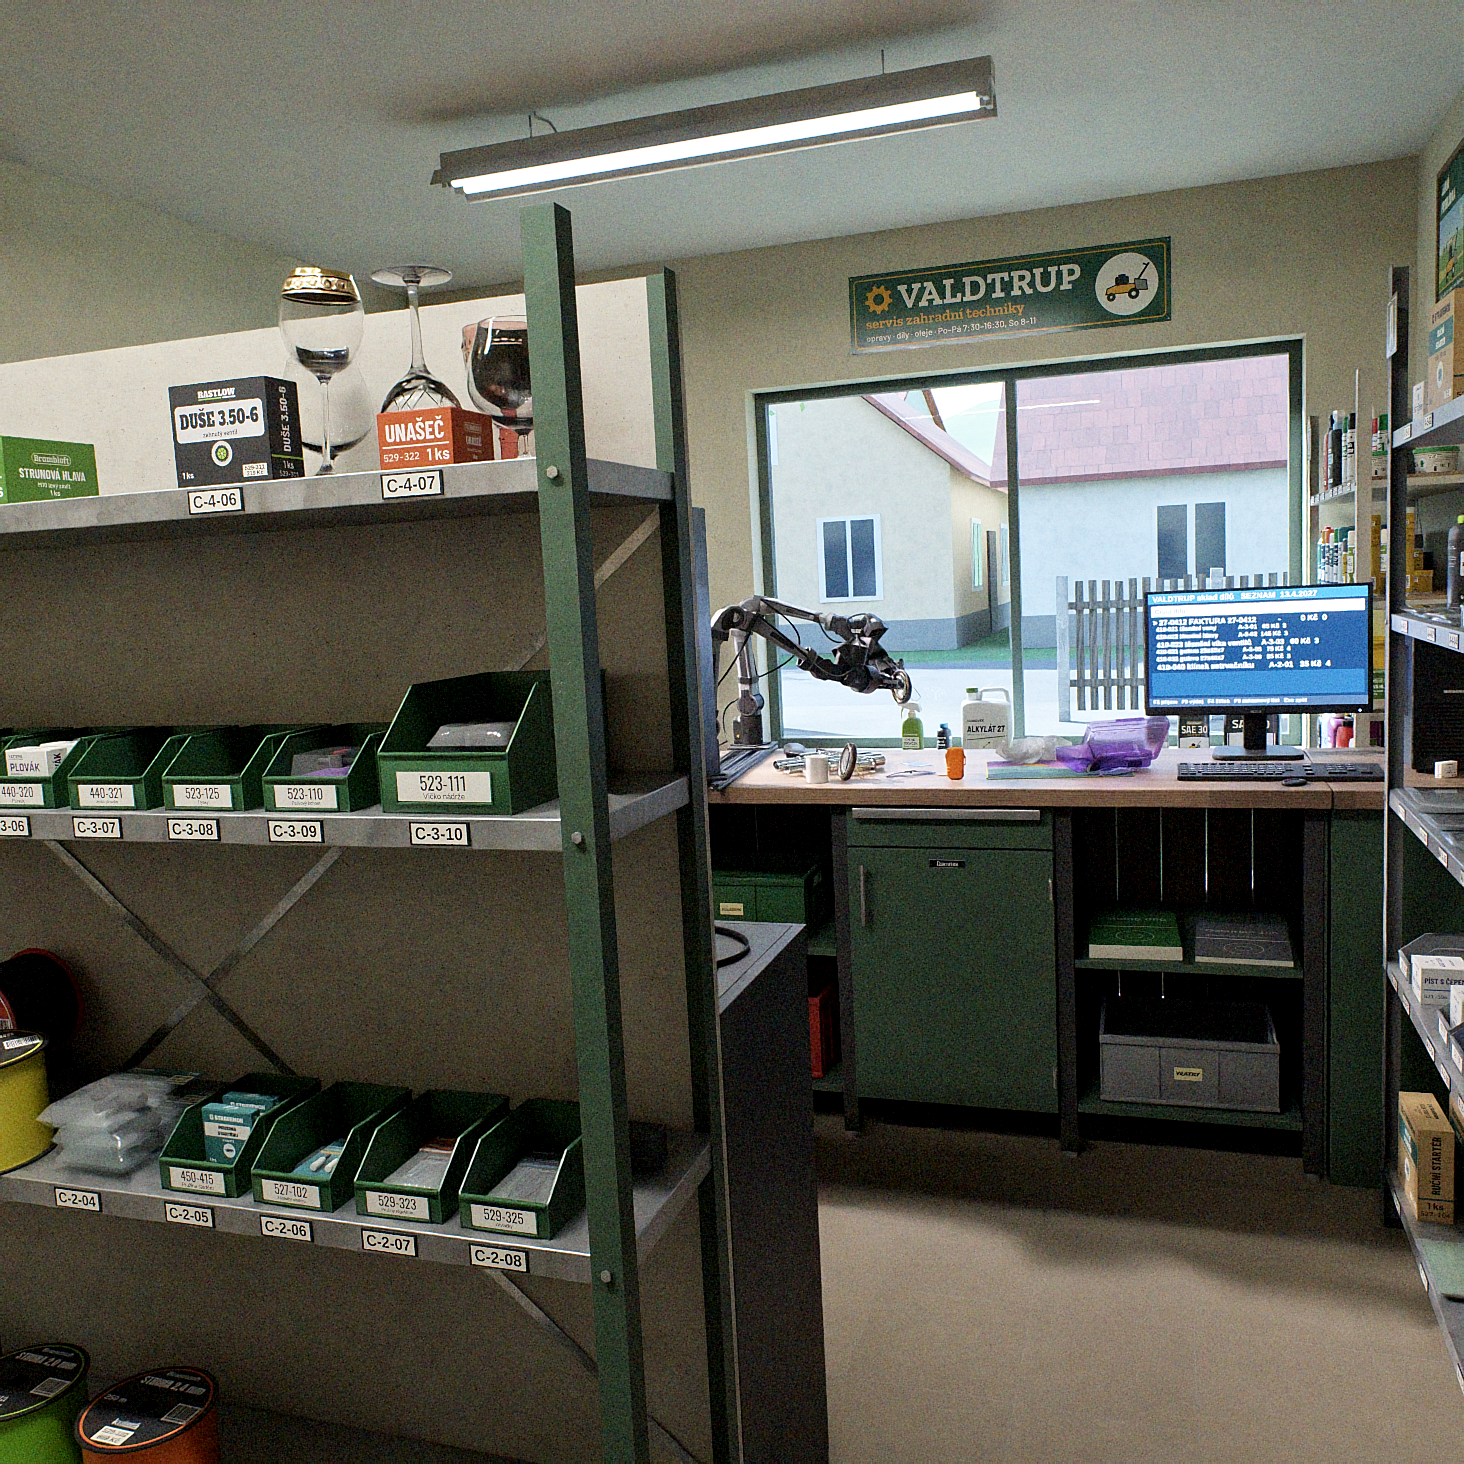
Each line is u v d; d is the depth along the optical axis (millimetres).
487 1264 1301
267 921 1703
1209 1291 2500
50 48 2974
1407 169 4354
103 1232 1876
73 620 1748
